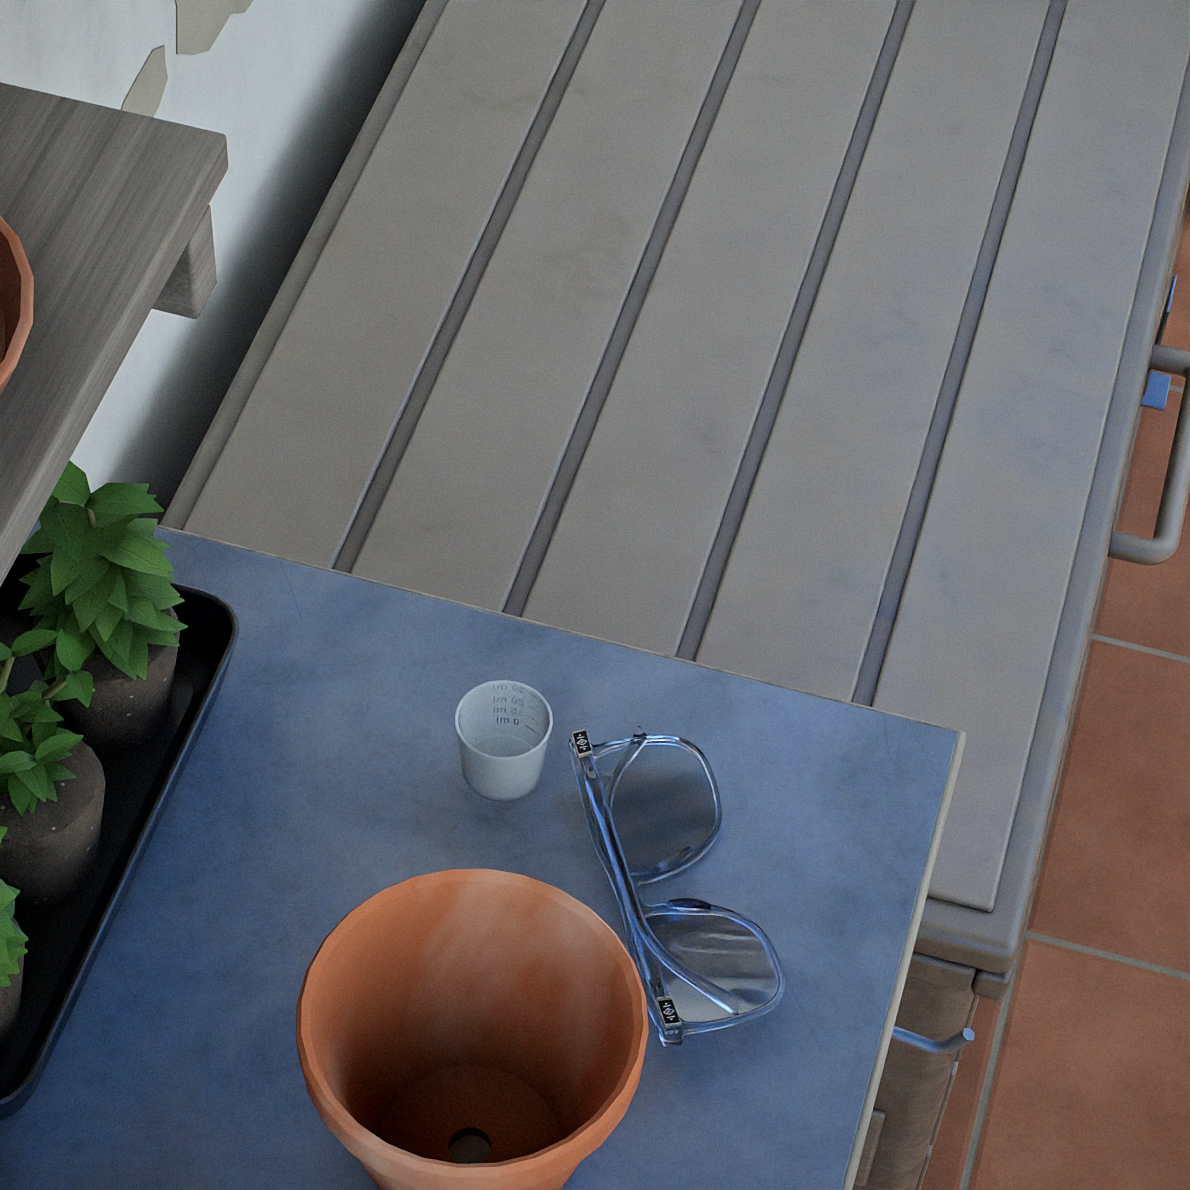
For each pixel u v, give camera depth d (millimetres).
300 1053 940
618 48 1844
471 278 1711
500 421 1634
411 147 1776
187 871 1103
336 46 1875
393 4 1991
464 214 1740
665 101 1814
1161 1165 1996
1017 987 2083
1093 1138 2007
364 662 1171
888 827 1132
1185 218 2609
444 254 1717
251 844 1113
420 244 1722
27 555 1158
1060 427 1652
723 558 1583
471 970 1016
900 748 1157
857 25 1870
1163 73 1855
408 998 1015
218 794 1127
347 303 1688
